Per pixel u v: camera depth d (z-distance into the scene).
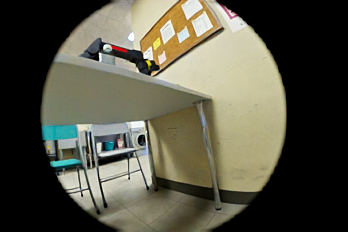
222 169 0.678
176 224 0.549
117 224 0.577
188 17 0.826
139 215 0.677
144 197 0.921
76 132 1.001
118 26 2.023
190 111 0.854
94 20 1.722
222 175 0.676
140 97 0.460
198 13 0.760
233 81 0.635
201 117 0.691
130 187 1.168
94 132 1.179
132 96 0.433
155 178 1.037
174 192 0.935
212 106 0.732
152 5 1.204
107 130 1.288
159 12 1.109
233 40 0.617
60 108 0.398
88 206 0.787
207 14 0.708
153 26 1.145
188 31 0.835
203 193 0.762
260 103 0.536
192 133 0.842
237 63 0.613
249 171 0.564
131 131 3.090
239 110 0.615
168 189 1.009
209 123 0.748
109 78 0.279
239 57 0.602
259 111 0.540
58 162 0.744
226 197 0.643
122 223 0.592
